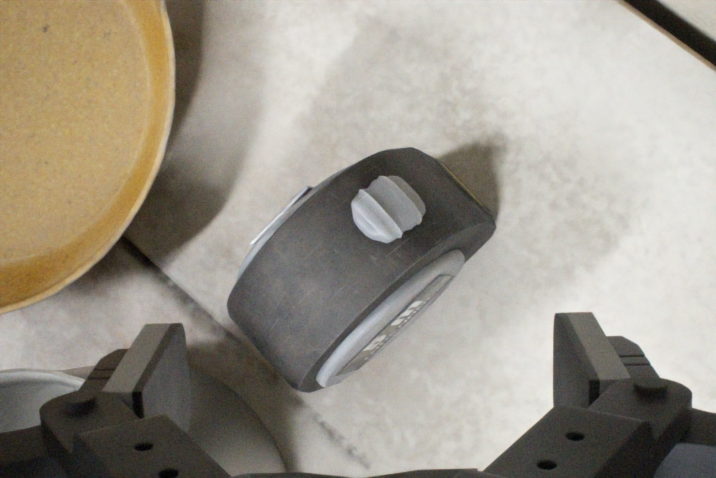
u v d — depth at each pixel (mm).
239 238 352
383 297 271
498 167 330
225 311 351
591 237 321
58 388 346
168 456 136
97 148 361
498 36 332
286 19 351
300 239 274
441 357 331
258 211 349
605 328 319
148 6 348
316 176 346
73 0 367
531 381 323
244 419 332
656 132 315
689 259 313
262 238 284
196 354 353
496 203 329
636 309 317
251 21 355
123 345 360
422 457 331
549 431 139
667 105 314
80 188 362
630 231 318
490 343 327
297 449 342
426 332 333
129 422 147
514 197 328
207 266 354
